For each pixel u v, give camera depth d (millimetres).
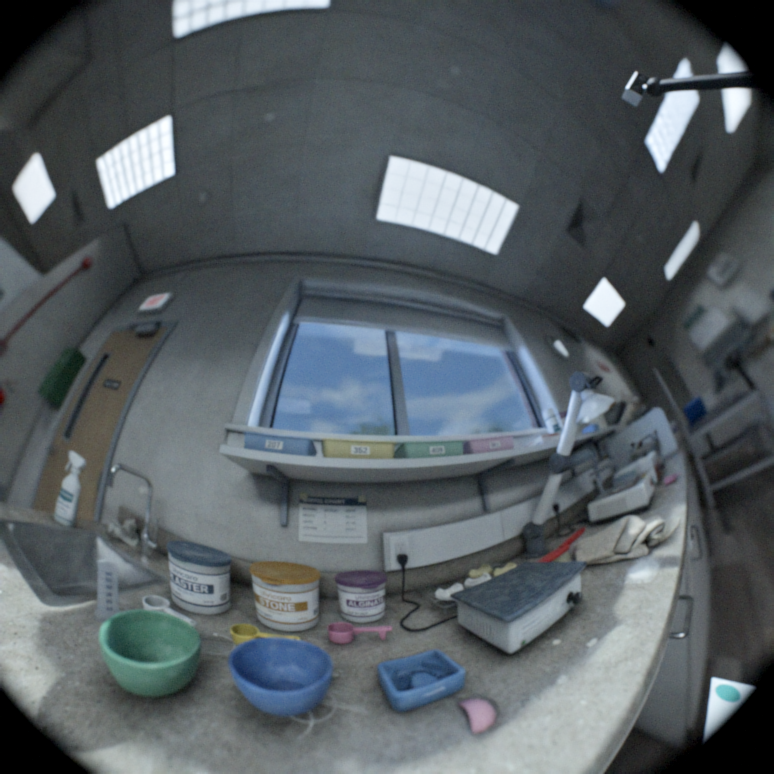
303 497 574
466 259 1644
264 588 227
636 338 2083
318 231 1403
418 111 562
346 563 473
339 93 421
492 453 522
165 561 235
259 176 891
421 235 1477
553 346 1478
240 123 443
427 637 174
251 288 1161
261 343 886
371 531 551
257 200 1061
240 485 542
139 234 783
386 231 1450
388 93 440
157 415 564
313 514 549
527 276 1707
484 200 1141
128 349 663
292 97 384
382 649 149
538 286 1787
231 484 534
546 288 1789
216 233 1184
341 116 595
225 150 592
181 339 816
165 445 515
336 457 469
